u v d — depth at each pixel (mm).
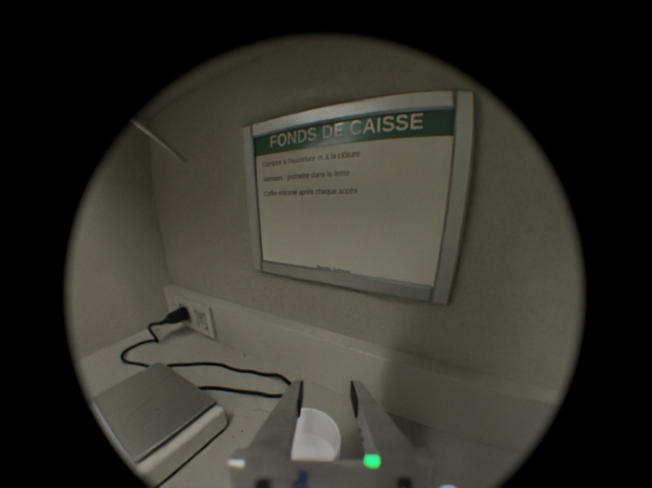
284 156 323
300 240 357
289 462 89
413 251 279
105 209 446
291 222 354
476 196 232
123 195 475
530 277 229
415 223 268
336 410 356
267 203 365
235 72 320
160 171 500
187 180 458
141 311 568
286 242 371
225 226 441
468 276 263
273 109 313
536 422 239
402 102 225
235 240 439
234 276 475
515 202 215
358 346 351
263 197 365
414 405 323
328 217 321
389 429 131
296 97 291
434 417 312
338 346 357
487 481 233
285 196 344
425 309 301
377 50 222
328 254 340
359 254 316
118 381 389
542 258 217
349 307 360
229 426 323
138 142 469
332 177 299
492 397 261
